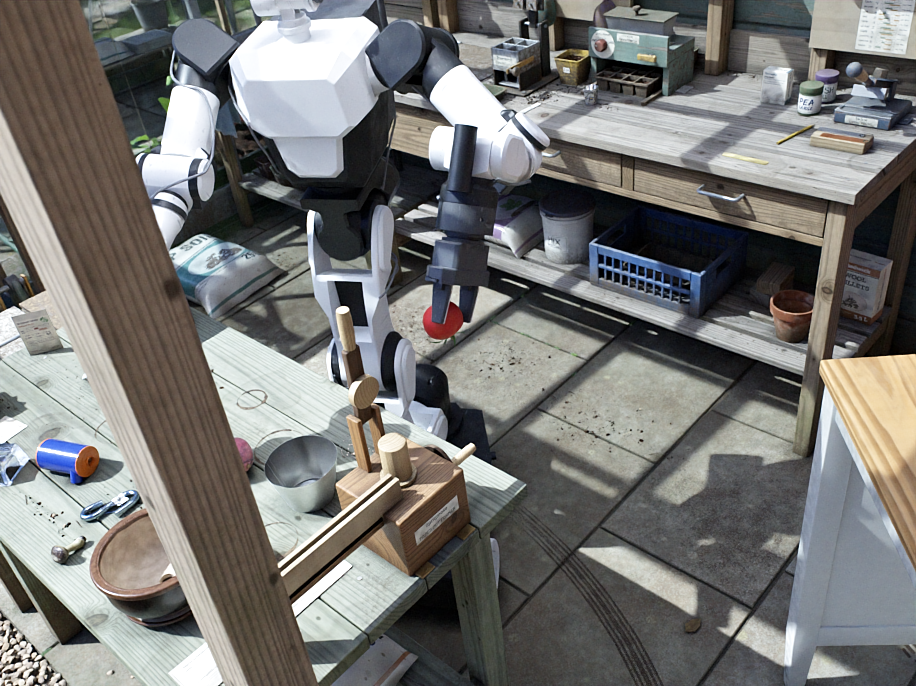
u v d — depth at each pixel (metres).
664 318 2.800
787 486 2.499
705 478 2.559
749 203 2.282
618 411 2.834
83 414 1.890
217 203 4.220
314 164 1.765
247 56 1.667
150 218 0.671
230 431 0.800
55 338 2.090
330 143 1.723
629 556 2.364
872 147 2.218
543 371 3.045
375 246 1.913
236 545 0.853
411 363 2.121
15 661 2.352
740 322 2.736
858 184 2.080
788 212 2.221
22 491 1.716
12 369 2.062
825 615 1.842
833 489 1.624
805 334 2.620
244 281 3.665
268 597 0.912
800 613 1.834
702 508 2.470
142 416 0.724
